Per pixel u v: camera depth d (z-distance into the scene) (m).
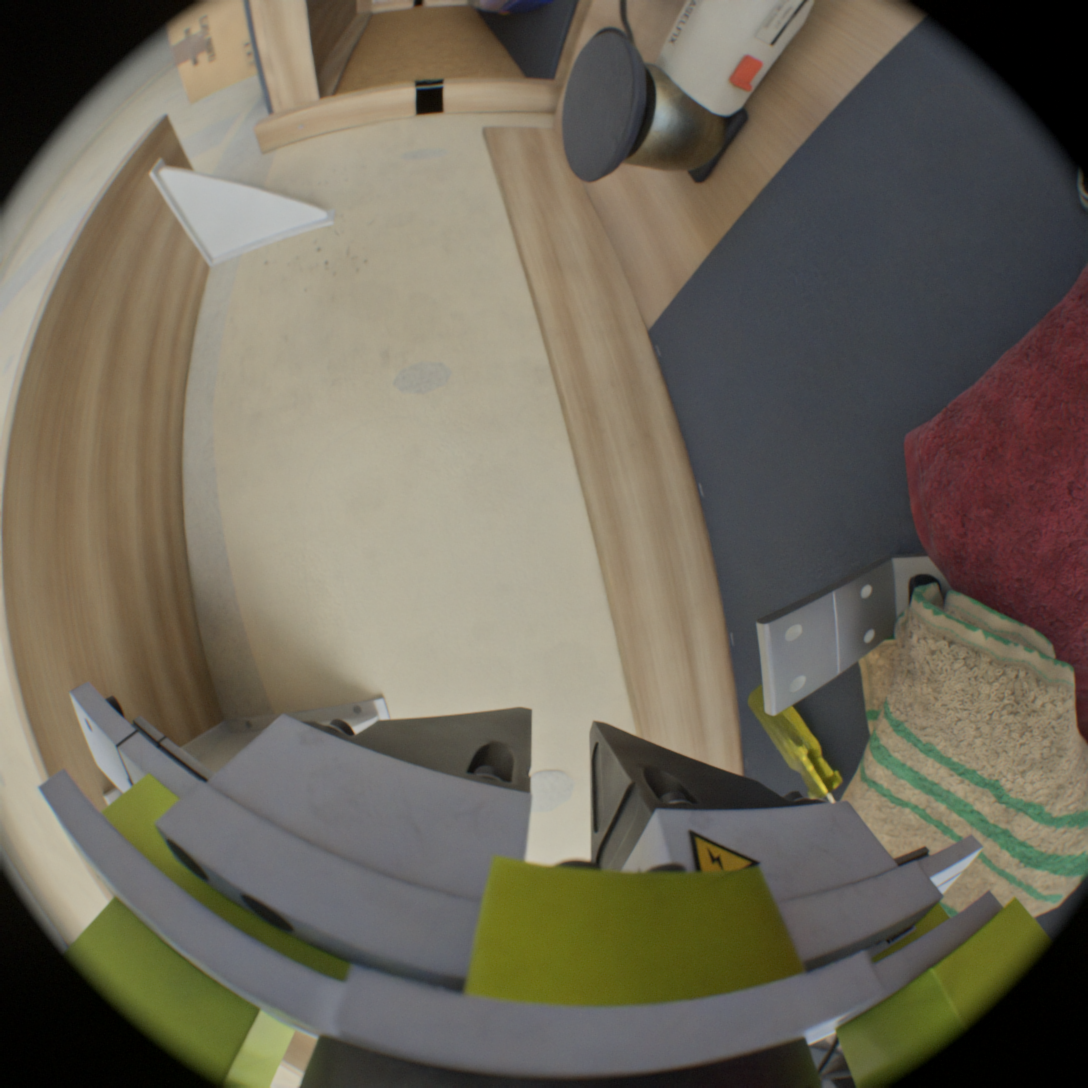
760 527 0.268
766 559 0.267
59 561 0.107
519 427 0.348
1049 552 0.056
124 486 0.184
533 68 0.369
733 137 0.153
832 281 0.147
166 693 0.193
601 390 0.346
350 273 0.325
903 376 0.128
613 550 0.334
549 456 0.351
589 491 0.335
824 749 0.218
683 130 0.145
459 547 0.328
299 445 0.304
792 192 0.139
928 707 0.093
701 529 0.355
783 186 0.142
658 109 0.133
